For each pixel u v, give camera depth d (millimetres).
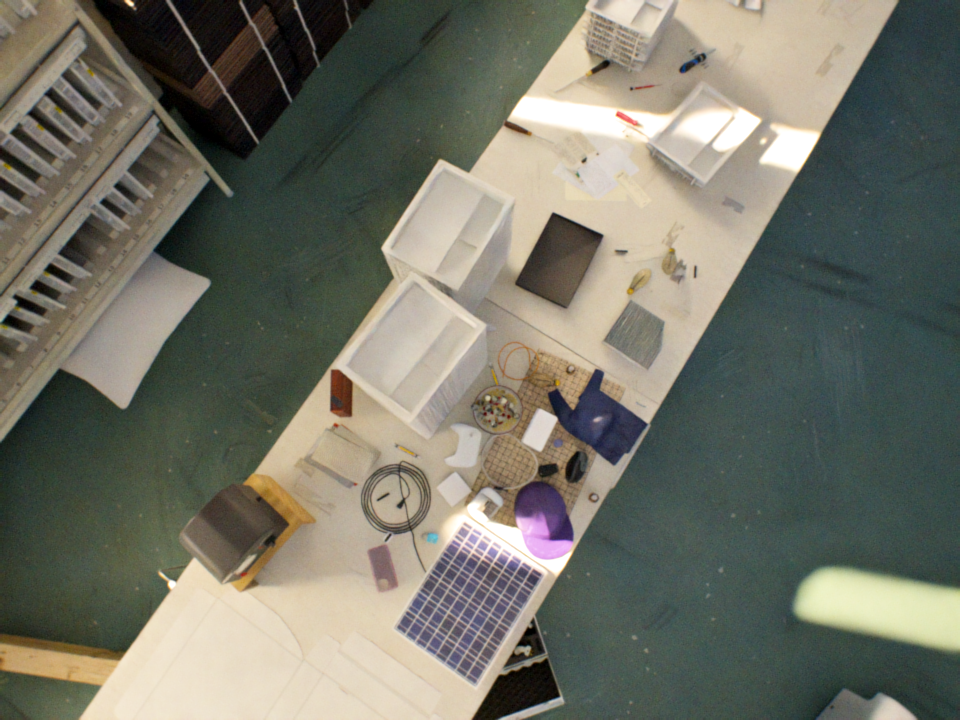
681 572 2858
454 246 2027
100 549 2954
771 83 2602
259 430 3061
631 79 2625
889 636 2770
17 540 2974
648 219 2480
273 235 3293
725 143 2507
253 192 3353
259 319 3190
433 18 3570
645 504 2930
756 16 2678
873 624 2783
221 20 2727
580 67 2645
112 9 2524
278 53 3150
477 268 2037
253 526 1907
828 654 2761
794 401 3019
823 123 2554
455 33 3543
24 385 2807
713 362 3073
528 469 2270
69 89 2327
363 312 3183
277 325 3180
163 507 2990
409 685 2118
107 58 2971
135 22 2488
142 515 2985
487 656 2120
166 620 2190
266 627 2173
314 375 3116
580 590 2853
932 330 3078
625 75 2630
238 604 2193
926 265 3154
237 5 2786
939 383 3018
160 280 3120
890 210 3227
